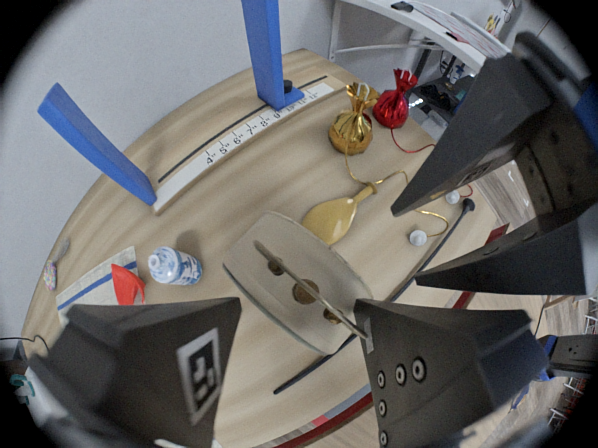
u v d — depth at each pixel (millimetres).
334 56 478
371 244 266
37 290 215
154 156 309
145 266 255
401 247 265
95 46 103
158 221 275
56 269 241
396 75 238
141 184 232
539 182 52
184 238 268
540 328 219
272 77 245
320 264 112
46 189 182
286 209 279
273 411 203
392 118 284
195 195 286
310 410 204
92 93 168
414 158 306
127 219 276
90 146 126
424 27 186
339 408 632
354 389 212
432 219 276
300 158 302
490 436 519
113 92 206
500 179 1230
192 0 156
